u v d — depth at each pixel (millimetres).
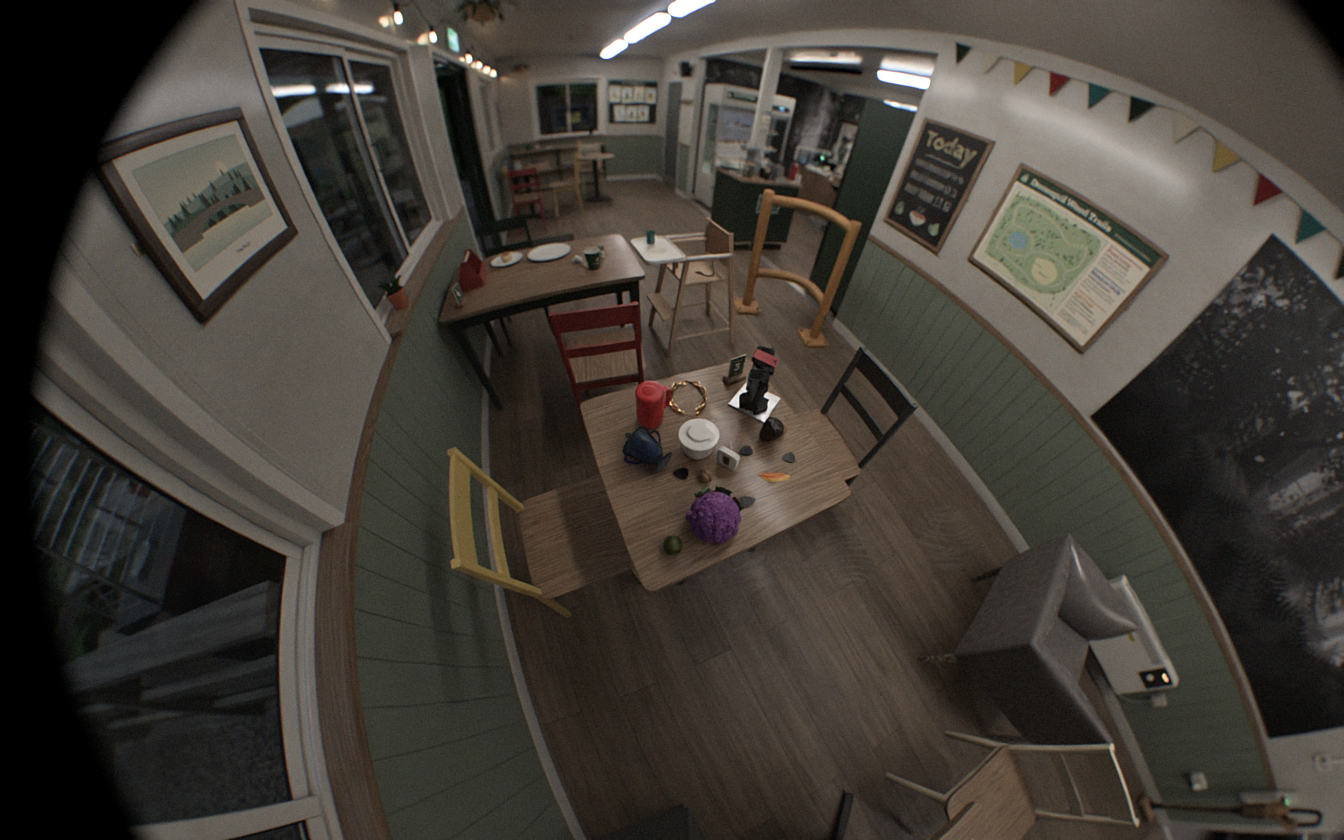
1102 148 738
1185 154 449
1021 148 1062
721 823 926
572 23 1599
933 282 1926
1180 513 924
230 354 215
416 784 360
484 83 2249
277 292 316
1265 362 465
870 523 1845
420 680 552
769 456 1056
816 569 1640
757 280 3279
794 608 1510
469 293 1336
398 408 830
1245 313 493
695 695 1223
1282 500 458
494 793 563
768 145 4179
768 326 2783
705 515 788
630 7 1352
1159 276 785
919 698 1318
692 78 3256
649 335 2458
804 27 1543
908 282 2103
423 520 847
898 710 1278
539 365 2107
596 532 1108
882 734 1208
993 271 1530
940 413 2252
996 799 721
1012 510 1898
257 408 283
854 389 2497
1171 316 798
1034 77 784
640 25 1798
